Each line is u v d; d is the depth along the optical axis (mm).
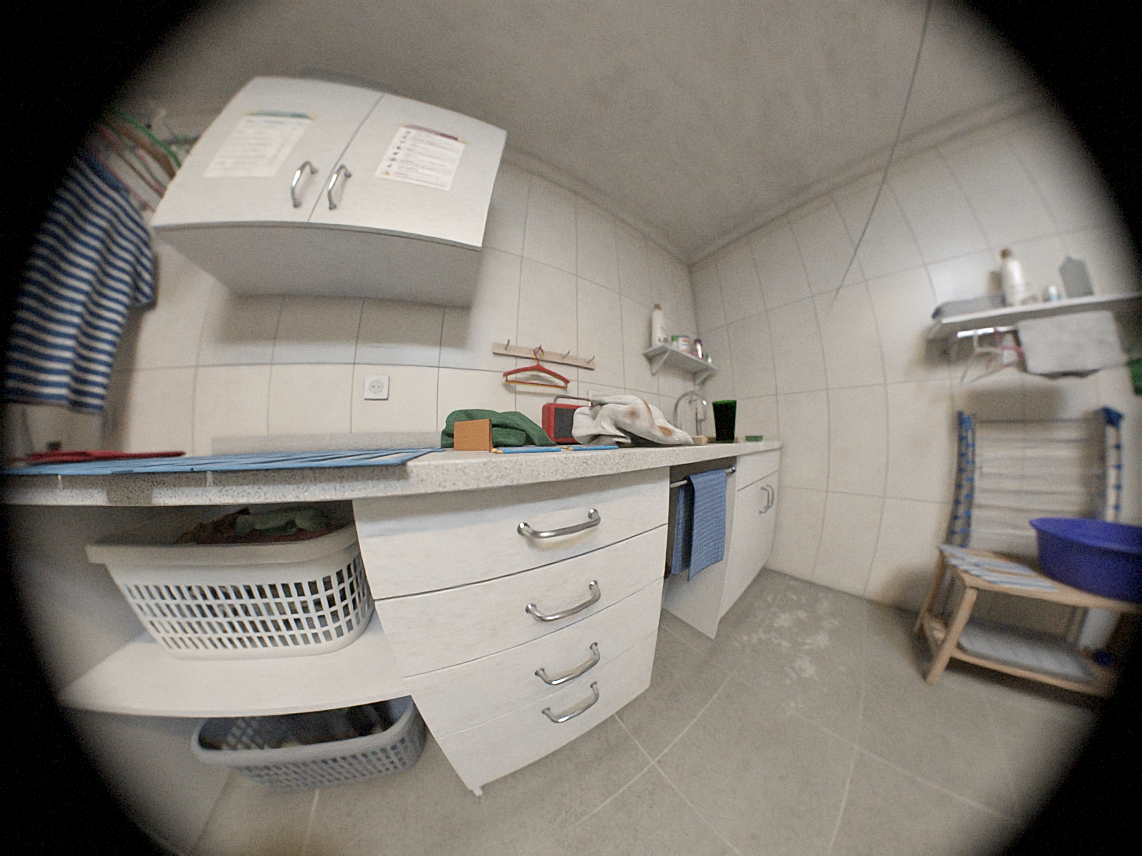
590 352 1064
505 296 826
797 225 848
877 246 537
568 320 993
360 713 305
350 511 478
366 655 256
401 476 199
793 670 499
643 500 451
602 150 749
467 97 421
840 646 507
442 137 346
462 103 441
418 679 215
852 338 765
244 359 332
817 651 533
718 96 402
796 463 1088
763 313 1176
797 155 539
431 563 244
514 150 715
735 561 788
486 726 260
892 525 627
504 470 261
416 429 677
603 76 393
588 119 586
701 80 355
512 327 851
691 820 179
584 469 324
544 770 322
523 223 840
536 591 324
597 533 388
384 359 605
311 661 197
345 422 545
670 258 1477
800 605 804
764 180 749
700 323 1607
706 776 270
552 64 342
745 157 654
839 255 712
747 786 218
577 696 370
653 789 264
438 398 714
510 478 266
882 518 673
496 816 198
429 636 233
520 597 310
